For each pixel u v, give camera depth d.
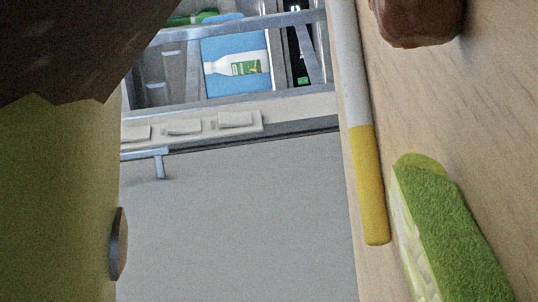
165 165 1.571
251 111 1.700
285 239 1.312
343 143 0.541
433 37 0.199
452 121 0.226
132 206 1.456
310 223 1.342
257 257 1.279
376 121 0.373
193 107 1.770
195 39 2.411
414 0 0.191
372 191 0.374
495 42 0.176
